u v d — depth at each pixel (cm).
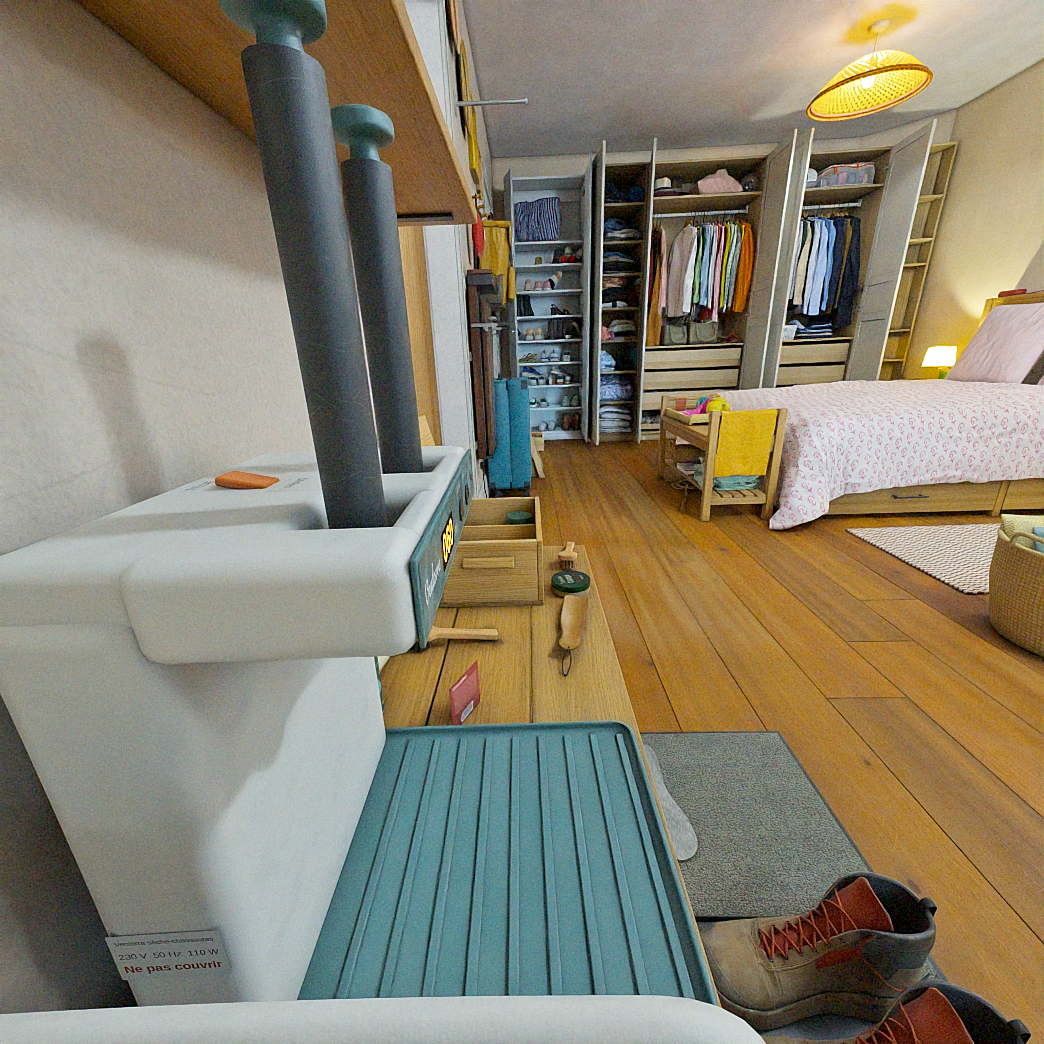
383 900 40.3
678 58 317.7
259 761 29.4
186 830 24.7
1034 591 138.8
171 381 39.3
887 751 111.5
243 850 27.6
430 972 35.3
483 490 277.5
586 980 34.9
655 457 413.8
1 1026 14.7
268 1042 13.9
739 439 244.5
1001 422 235.2
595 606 85.5
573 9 269.2
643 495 308.3
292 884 33.1
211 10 33.2
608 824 45.4
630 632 160.0
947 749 111.8
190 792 24.3
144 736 22.6
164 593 20.2
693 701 128.2
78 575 20.6
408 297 217.6
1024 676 134.8
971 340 364.7
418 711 61.9
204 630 20.8
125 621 21.2
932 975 72.6
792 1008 66.6
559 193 468.6
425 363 226.8
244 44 36.6
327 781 38.9
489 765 52.3
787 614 167.8
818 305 450.9
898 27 300.8
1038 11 296.6
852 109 332.0
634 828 45.4
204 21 34.2
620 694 63.6
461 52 220.0
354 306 23.5
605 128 410.4
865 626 159.5
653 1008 14.3
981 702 125.7
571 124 400.7
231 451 46.7
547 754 53.8
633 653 149.0
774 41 306.0
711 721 121.3
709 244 441.0
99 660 21.2
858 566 201.6
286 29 19.9
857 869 86.5
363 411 24.7
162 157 39.5
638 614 170.7
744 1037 14.2
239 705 27.5
